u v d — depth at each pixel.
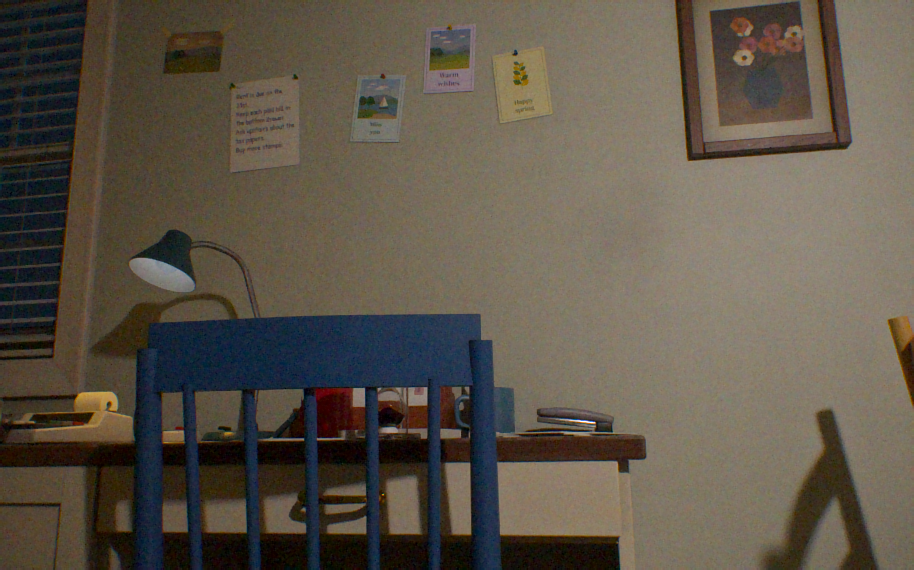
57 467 1.020
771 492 1.385
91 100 1.844
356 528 0.925
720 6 1.587
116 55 1.874
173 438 1.542
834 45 1.508
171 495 0.980
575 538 0.893
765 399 1.419
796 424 1.400
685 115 1.561
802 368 1.418
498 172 1.615
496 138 1.632
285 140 1.730
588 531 0.872
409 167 1.658
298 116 1.736
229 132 1.765
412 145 1.667
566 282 1.538
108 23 1.874
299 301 1.644
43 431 1.162
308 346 0.809
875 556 1.331
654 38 1.609
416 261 1.610
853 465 1.368
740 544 1.377
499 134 1.633
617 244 1.534
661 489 1.423
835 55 1.503
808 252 1.458
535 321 1.534
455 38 1.698
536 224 1.575
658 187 1.541
